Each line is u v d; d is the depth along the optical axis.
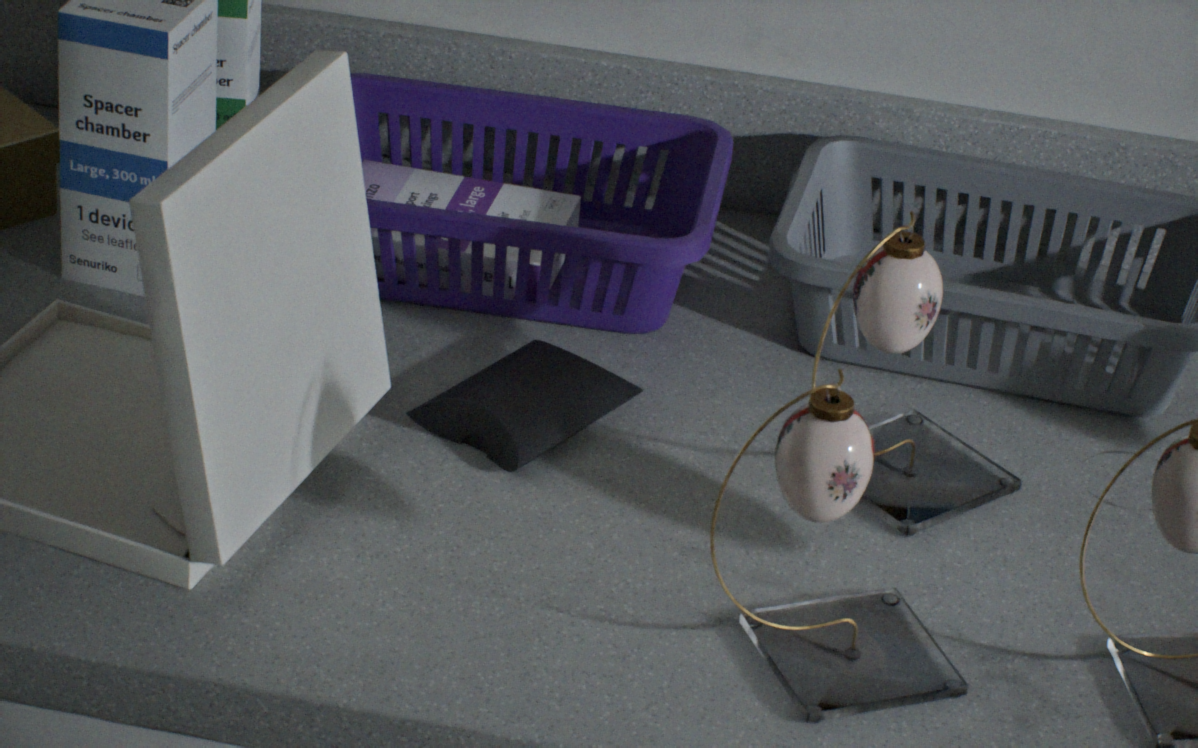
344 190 1.559
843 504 1.392
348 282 1.574
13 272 1.761
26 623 1.455
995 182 1.814
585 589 1.517
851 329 1.715
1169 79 1.817
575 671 1.455
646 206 1.893
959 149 1.847
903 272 1.523
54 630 1.451
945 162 1.817
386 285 1.752
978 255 1.868
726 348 1.742
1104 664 1.489
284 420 1.521
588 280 1.723
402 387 1.678
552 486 1.599
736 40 1.862
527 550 1.544
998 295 1.666
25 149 1.787
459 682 1.440
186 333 1.418
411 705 1.421
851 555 1.561
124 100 1.685
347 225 1.566
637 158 1.894
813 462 1.378
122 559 1.498
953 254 1.834
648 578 1.529
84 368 1.650
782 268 1.695
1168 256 1.802
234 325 1.462
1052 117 1.845
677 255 1.692
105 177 1.714
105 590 1.484
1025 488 1.631
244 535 1.492
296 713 1.426
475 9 1.887
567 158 1.853
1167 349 1.652
